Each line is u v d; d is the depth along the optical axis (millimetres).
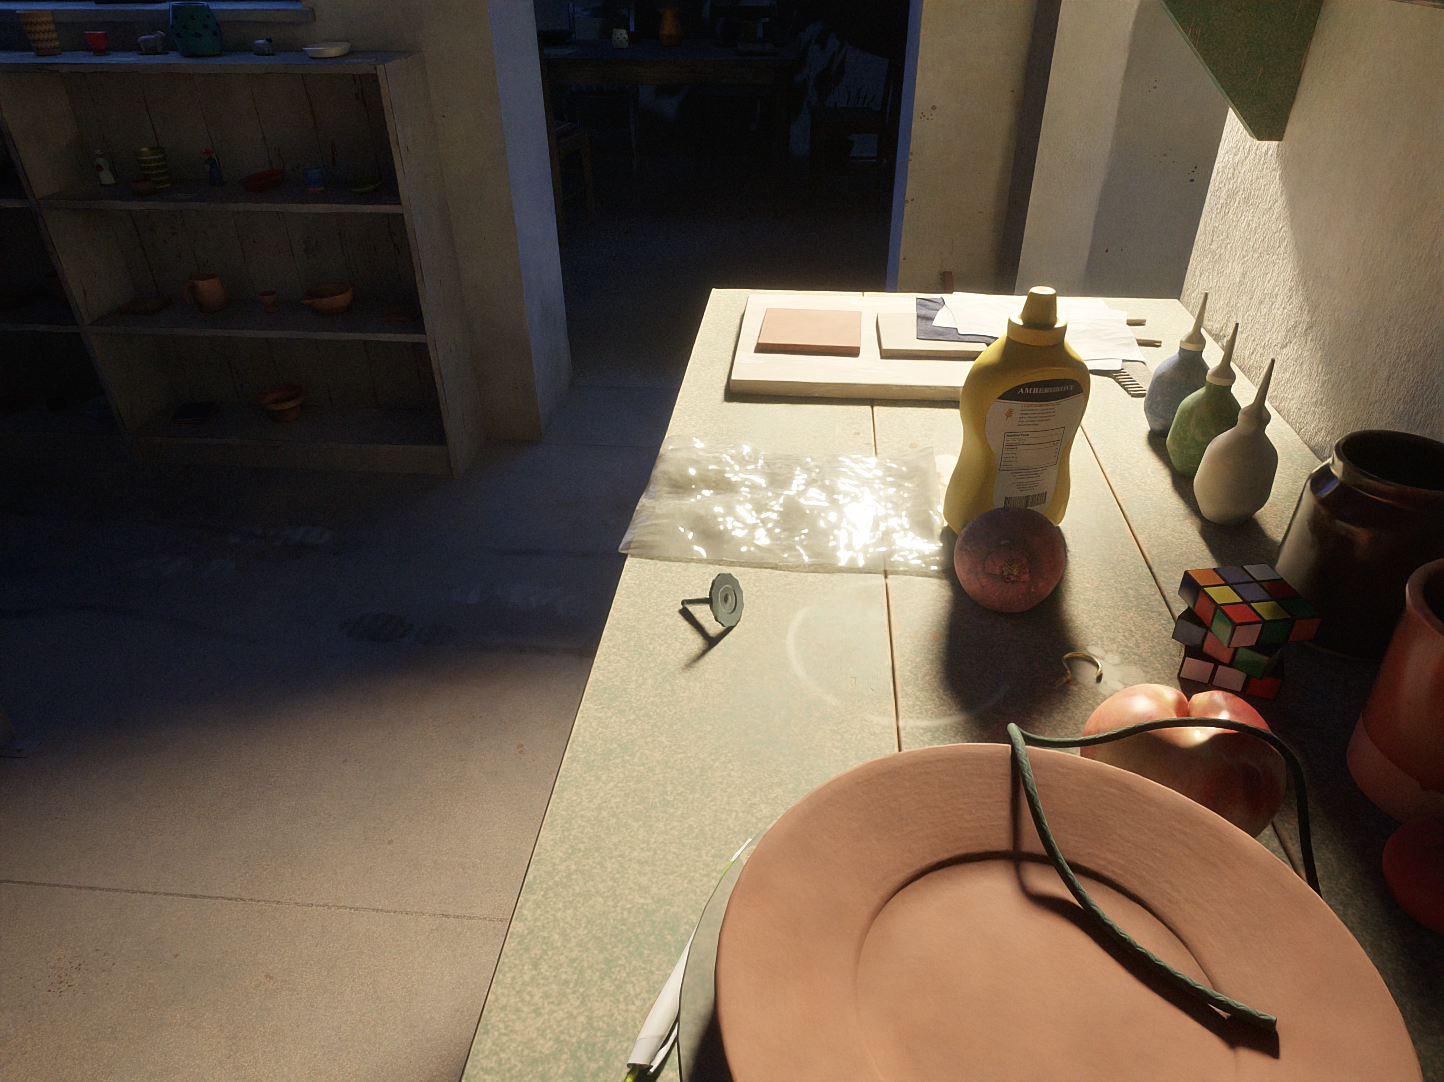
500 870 1573
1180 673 611
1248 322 1025
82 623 2130
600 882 489
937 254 2447
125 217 2577
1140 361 1044
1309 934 338
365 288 2625
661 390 3140
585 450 2797
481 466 2721
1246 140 1049
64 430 2711
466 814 1671
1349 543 586
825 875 365
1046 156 2066
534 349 2726
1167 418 872
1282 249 957
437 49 2291
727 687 611
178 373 2824
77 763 1778
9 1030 1353
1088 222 2133
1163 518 776
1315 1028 314
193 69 2136
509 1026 426
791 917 348
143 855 1603
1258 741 462
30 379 2882
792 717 588
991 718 586
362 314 2561
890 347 1012
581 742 571
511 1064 412
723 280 4093
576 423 2942
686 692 607
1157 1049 316
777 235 4652
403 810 1679
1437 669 470
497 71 2315
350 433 2682
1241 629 570
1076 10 1914
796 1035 313
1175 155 2270
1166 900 360
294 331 2465
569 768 554
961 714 589
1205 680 606
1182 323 1138
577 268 4243
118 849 1614
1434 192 724
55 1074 1301
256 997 1391
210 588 2237
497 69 2315
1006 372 670
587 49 4789
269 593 2219
